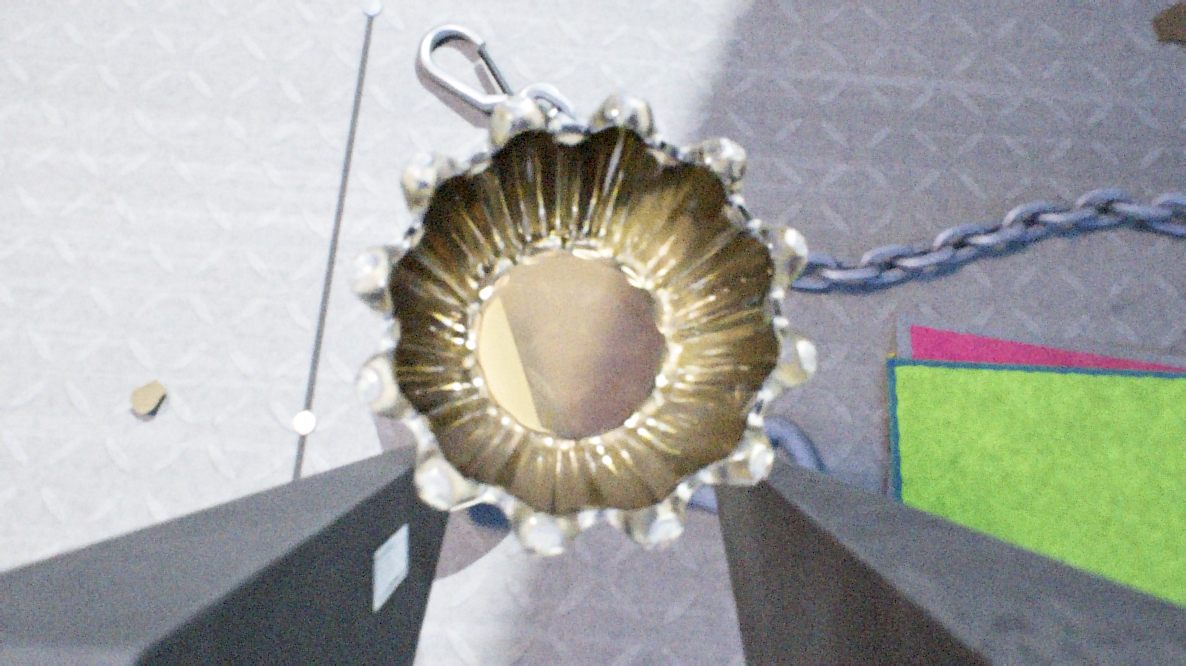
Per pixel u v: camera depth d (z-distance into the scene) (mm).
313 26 434
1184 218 403
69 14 432
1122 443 373
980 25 443
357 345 388
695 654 355
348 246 401
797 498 82
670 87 429
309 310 392
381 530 85
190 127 417
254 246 400
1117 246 410
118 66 425
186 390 381
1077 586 53
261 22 434
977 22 443
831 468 378
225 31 432
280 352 387
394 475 92
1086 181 419
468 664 352
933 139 424
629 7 441
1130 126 428
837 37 439
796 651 77
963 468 369
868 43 438
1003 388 379
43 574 52
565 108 401
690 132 422
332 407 380
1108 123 428
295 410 380
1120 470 370
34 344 385
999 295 402
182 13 434
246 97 422
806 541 74
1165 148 425
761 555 93
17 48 426
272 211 405
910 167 419
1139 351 391
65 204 404
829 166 418
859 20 442
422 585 106
